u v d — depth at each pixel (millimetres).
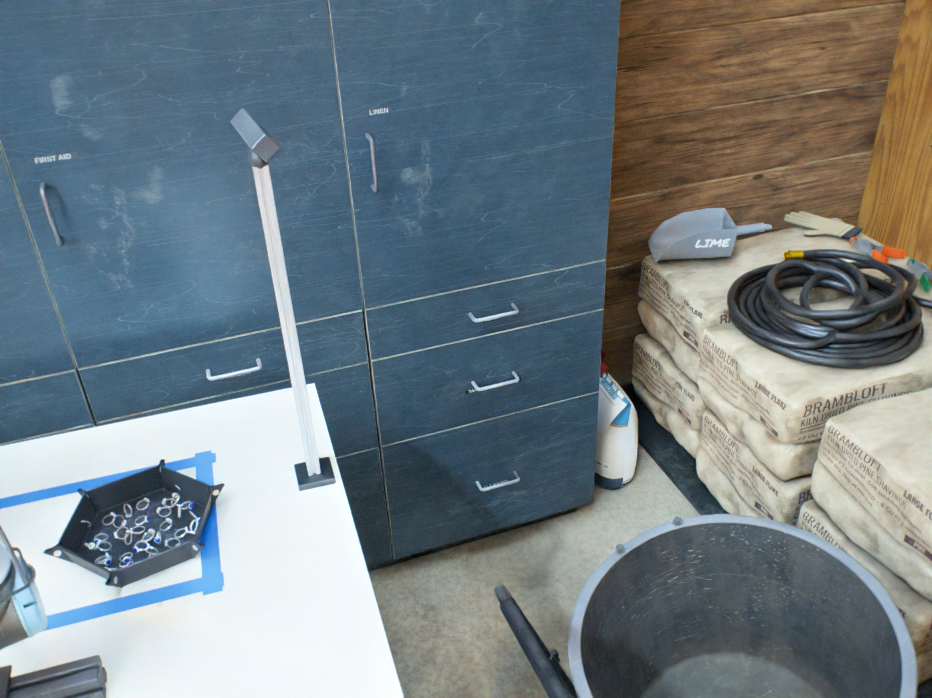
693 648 1786
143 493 1381
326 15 1486
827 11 2540
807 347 2087
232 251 1642
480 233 1810
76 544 1282
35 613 926
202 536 1304
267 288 1705
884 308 2130
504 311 1932
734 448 2310
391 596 2242
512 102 1686
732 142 2654
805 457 2078
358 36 1522
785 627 1687
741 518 1620
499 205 1792
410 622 2168
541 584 2257
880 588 1446
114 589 1222
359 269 1763
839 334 2098
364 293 1786
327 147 1604
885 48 2675
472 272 1851
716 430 2372
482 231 1809
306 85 1534
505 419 2096
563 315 1996
